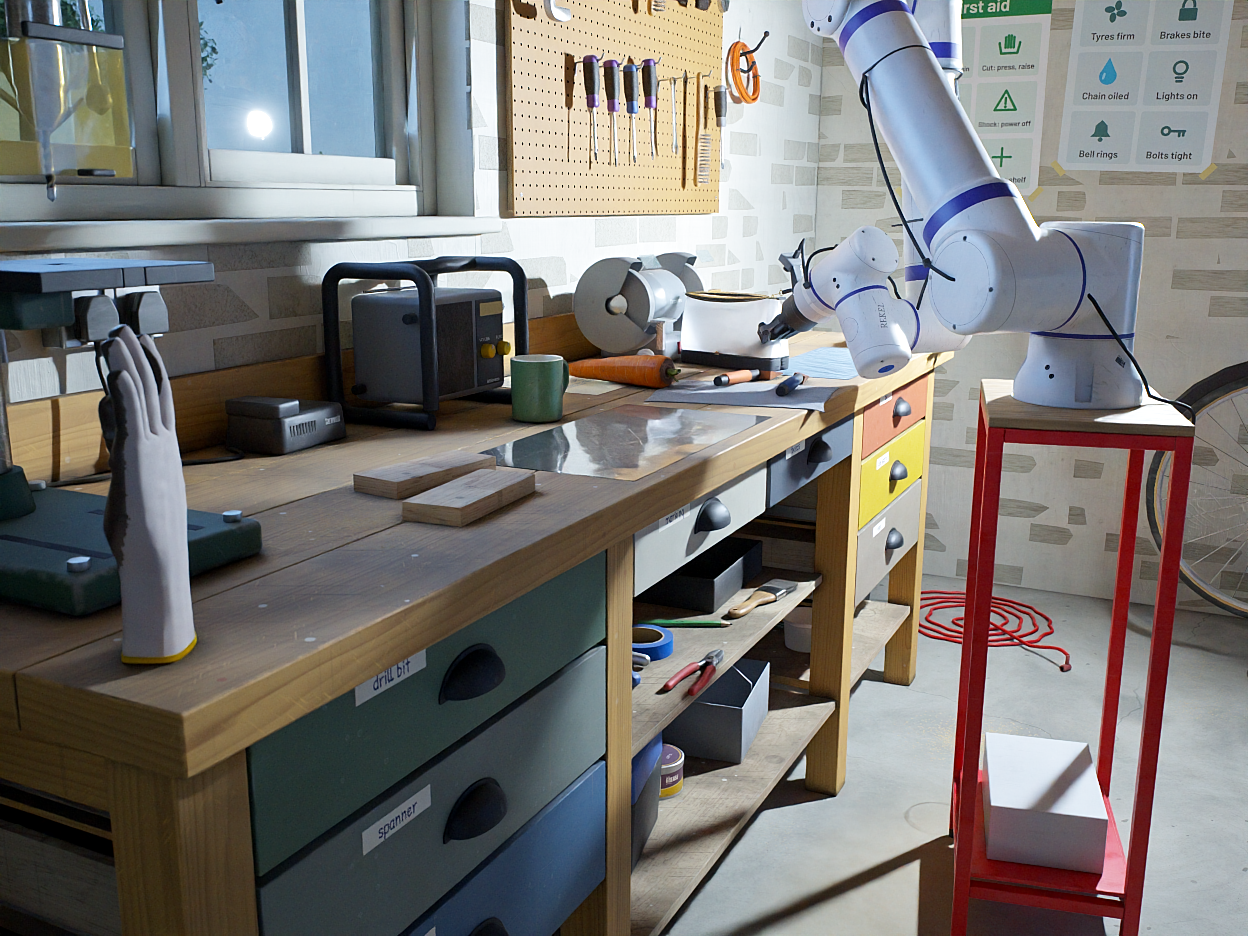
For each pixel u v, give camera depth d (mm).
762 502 1889
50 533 1066
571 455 1566
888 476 2641
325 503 1316
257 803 904
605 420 1818
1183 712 2944
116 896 1010
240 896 898
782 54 3521
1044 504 3818
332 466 1498
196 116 1668
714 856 1887
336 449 1600
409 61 2102
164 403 867
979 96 3662
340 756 990
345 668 921
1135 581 3741
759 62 3361
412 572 1071
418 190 2142
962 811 1927
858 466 2400
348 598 1000
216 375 1608
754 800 2052
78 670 844
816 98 3842
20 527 1085
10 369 1360
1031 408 1857
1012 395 1957
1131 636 3460
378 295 1776
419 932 1125
